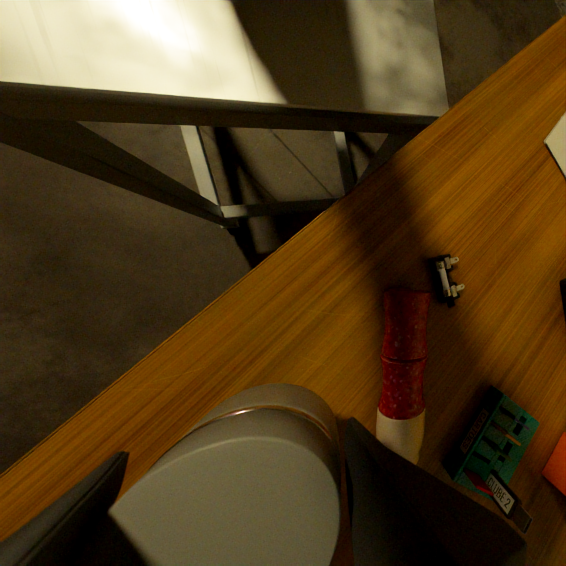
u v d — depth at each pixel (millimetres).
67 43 141
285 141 776
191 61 164
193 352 142
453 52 1024
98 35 146
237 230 688
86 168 235
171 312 679
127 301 640
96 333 619
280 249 159
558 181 274
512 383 260
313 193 820
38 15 136
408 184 195
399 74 228
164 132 653
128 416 131
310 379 171
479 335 236
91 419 125
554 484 274
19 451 575
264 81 183
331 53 202
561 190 277
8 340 559
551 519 305
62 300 591
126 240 633
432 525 64
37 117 162
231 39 173
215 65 170
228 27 172
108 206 615
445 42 1005
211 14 167
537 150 257
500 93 231
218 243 716
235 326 150
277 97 187
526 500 281
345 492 187
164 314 673
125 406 131
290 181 788
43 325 580
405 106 232
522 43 1188
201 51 166
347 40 207
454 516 67
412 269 201
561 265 285
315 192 823
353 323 182
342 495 186
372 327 189
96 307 616
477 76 1084
